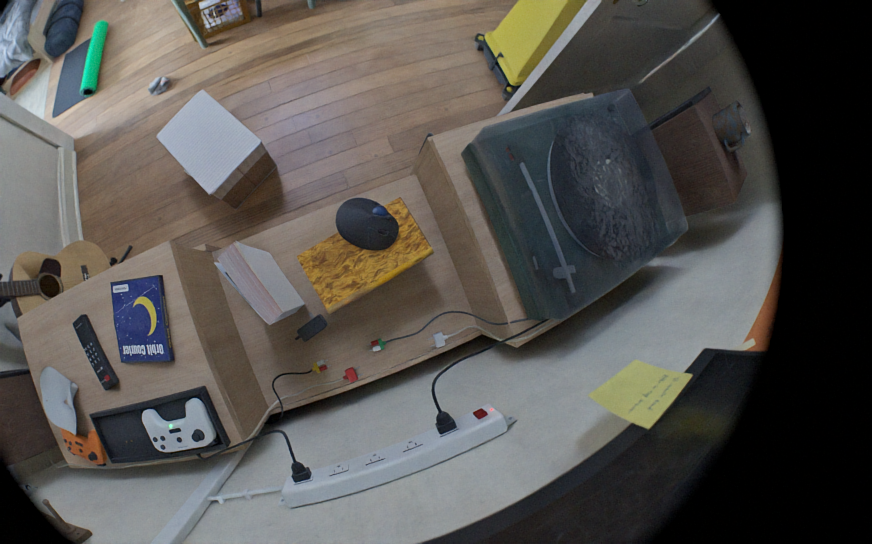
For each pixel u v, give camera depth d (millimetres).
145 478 533
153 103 1403
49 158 1164
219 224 1316
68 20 1353
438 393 624
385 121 1387
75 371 534
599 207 459
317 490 366
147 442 507
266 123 1382
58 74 1459
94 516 325
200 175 1081
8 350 652
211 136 1103
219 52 1445
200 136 1103
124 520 333
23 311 681
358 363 744
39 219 1031
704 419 112
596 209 458
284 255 780
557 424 339
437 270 778
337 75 1421
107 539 254
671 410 151
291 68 1426
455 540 153
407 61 1437
